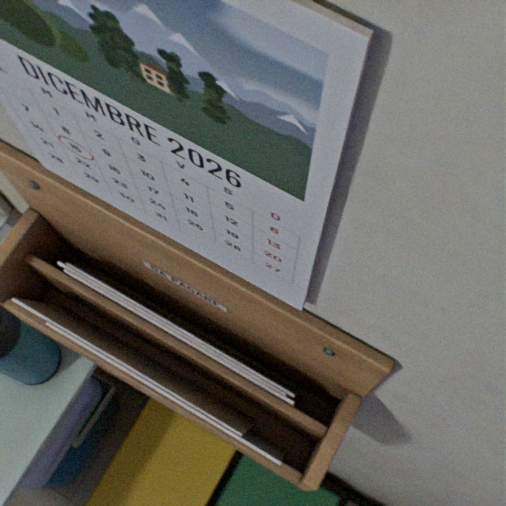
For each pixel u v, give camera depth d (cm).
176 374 66.8
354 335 45.2
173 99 26.6
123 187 40.4
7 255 59.5
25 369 99.4
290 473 58.3
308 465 58.5
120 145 34.3
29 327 96.6
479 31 16.5
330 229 31.7
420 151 22.2
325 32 18.2
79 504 176.3
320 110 21.6
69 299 70.5
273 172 27.4
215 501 176.4
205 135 27.8
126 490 141.4
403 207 26.1
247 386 58.5
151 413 146.0
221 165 29.6
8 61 32.6
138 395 164.0
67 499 176.7
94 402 156.3
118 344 65.3
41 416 108.3
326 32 18.2
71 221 56.7
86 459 178.0
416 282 31.8
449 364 39.8
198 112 26.4
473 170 21.6
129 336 69.3
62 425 149.0
